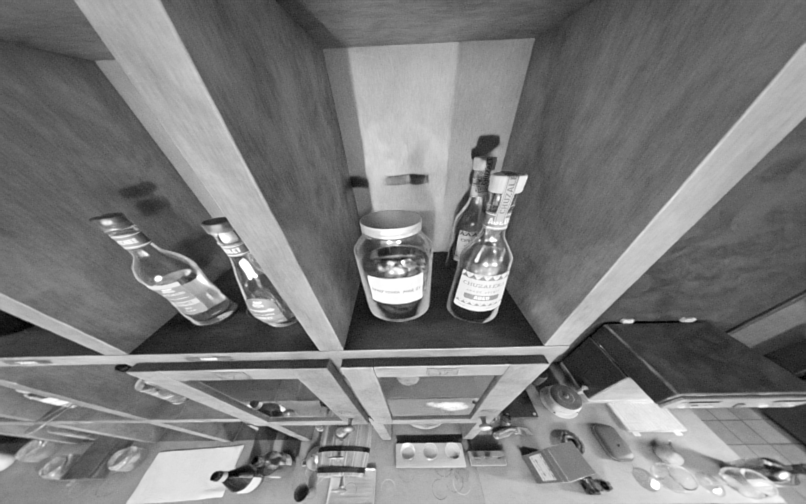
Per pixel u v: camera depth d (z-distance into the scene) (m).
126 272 0.370
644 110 0.190
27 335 0.412
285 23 0.224
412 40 0.319
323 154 0.314
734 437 1.538
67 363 0.385
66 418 0.700
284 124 0.210
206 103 0.130
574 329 0.316
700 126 0.156
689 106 0.161
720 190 0.170
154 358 0.373
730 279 0.777
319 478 0.887
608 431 0.953
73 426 0.770
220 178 0.161
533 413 1.045
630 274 0.236
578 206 0.267
